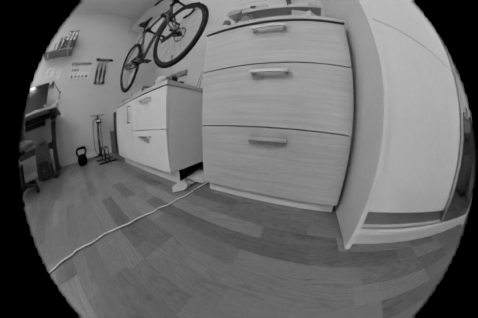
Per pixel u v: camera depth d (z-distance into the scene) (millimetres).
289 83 435
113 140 1445
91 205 381
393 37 131
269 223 483
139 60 839
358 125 382
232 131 561
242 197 668
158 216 462
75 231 193
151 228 389
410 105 182
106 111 1355
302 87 422
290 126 472
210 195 671
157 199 579
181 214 500
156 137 689
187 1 873
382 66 178
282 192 539
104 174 757
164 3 836
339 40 312
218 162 621
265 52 433
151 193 624
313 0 518
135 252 269
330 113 407
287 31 375
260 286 241
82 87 805
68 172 612
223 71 513
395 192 252
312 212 537
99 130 1301
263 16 654
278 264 305
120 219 380
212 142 610
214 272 275
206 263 300
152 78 1304
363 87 310
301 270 276
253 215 531
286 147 494
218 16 837
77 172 672
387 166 257
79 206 327
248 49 451
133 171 895
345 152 414
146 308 122
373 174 262
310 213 531
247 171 576
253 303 195
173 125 682
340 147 418
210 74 538
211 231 429
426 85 118
